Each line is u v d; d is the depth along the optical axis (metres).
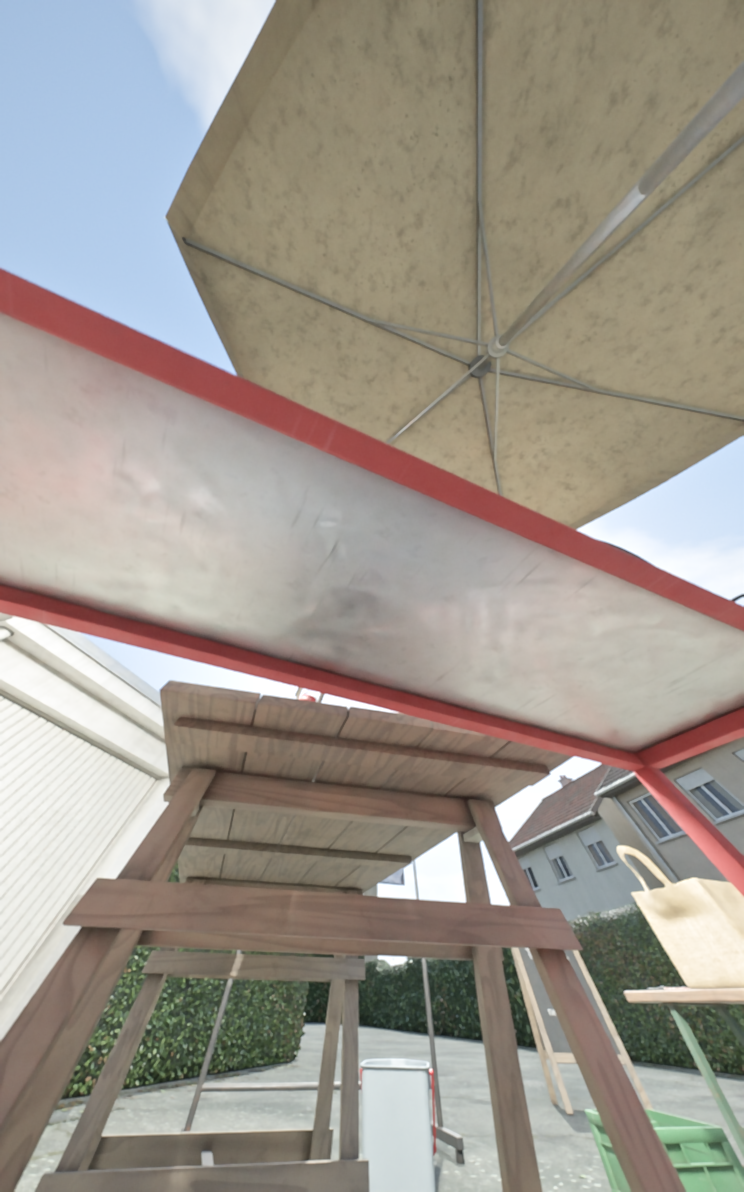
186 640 0.349
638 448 1.448
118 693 2.913
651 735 0.482
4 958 1.975
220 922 0.352
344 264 1.144
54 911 2.250
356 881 1.104
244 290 1.141
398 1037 6.542
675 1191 0.256
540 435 1.513
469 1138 1.510
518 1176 0.350
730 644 0.361
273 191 0.993
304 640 0.366
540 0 0.815
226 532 0.283
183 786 0.526
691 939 1.091
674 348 1.260
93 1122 0.631
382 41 0.838
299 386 1.321
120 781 2.957
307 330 1.241
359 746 0.508
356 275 1.171
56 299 0.172
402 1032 7.884
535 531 0.251
